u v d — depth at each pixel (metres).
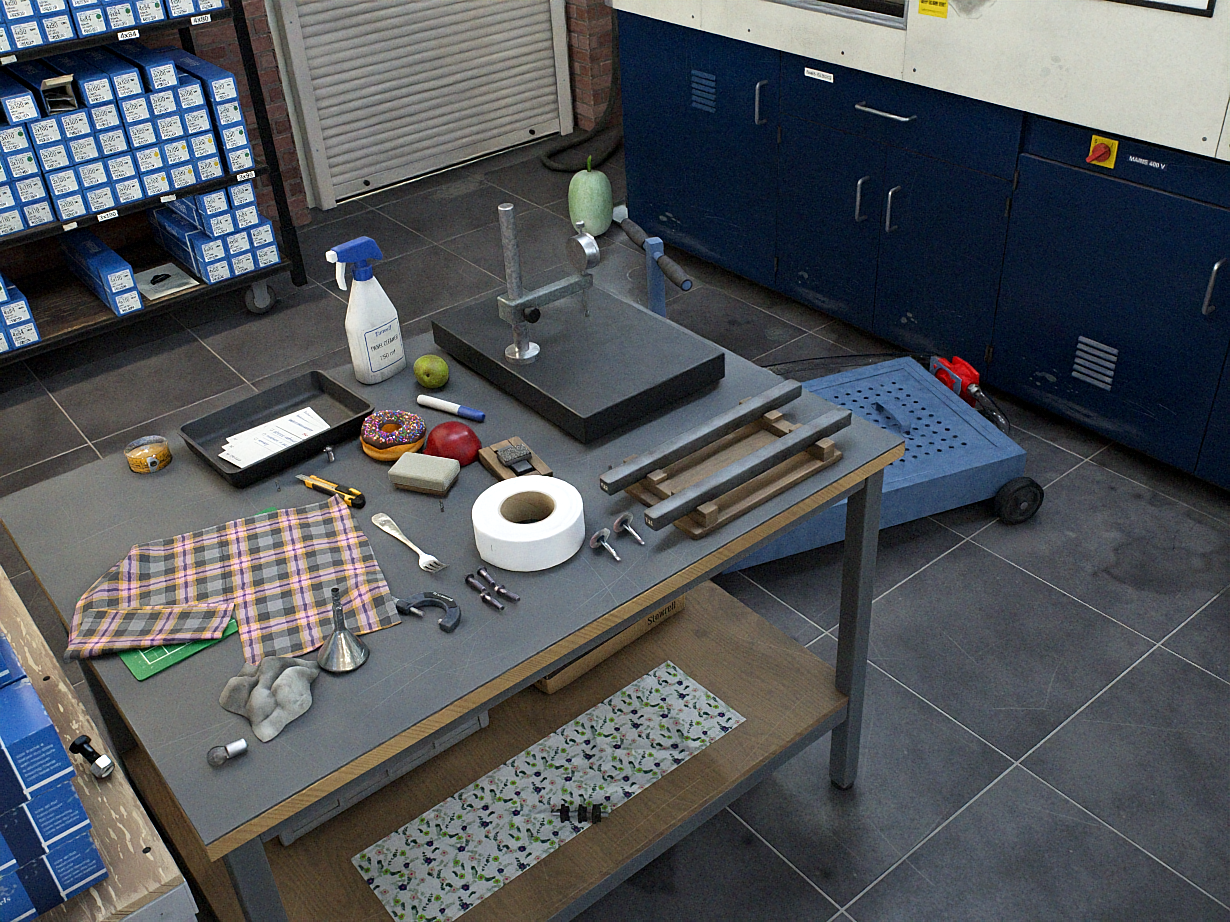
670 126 4.007
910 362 3.241
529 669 1.489
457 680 1.453
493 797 1.980
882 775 2.298
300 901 1.835
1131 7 2.572
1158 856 2.116
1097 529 2.887
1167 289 2.800
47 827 1.180
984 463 2.828
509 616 1.545
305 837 1.935
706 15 3.613
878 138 3.312
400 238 4.609
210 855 1.279
